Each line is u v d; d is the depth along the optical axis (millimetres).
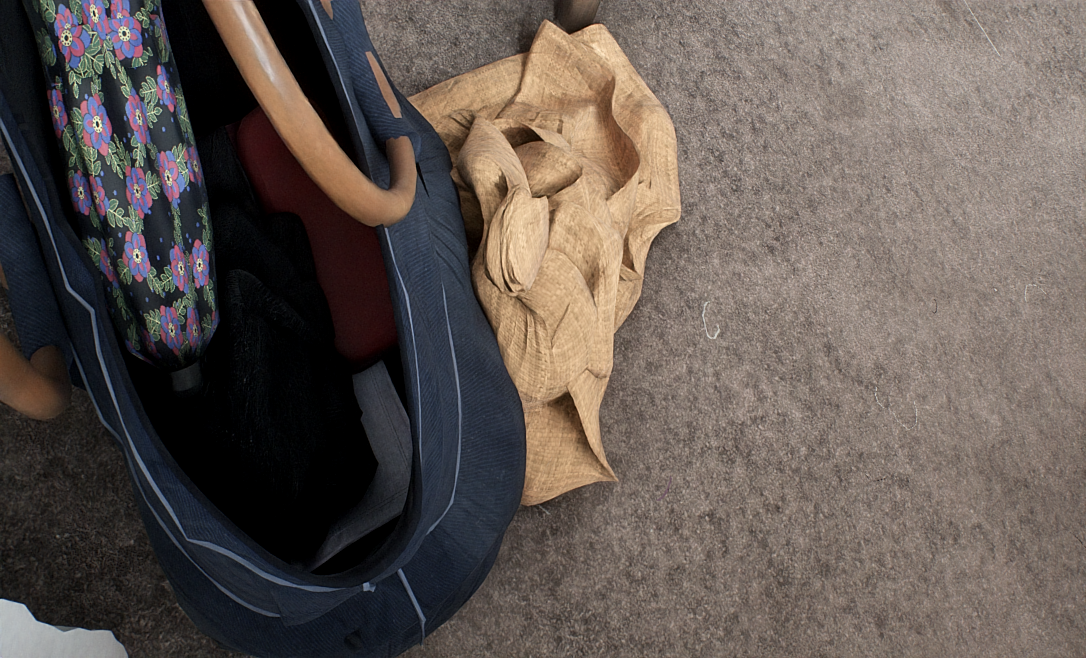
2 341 211
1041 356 757
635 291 599
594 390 499
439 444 296
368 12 623
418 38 631
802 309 673
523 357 465
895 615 605
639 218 634
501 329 472
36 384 231
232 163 468
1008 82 888
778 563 586
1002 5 936
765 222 692
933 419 683
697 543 569
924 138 803
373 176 328
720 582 565
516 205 446
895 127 793
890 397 675
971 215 789
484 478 419
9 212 311
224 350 395
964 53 877
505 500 429
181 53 505
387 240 278
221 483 470
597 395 508
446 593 402
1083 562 689
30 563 428
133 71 322
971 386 712
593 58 637
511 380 467
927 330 716
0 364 213
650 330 615
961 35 886
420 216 371
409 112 488
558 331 466
